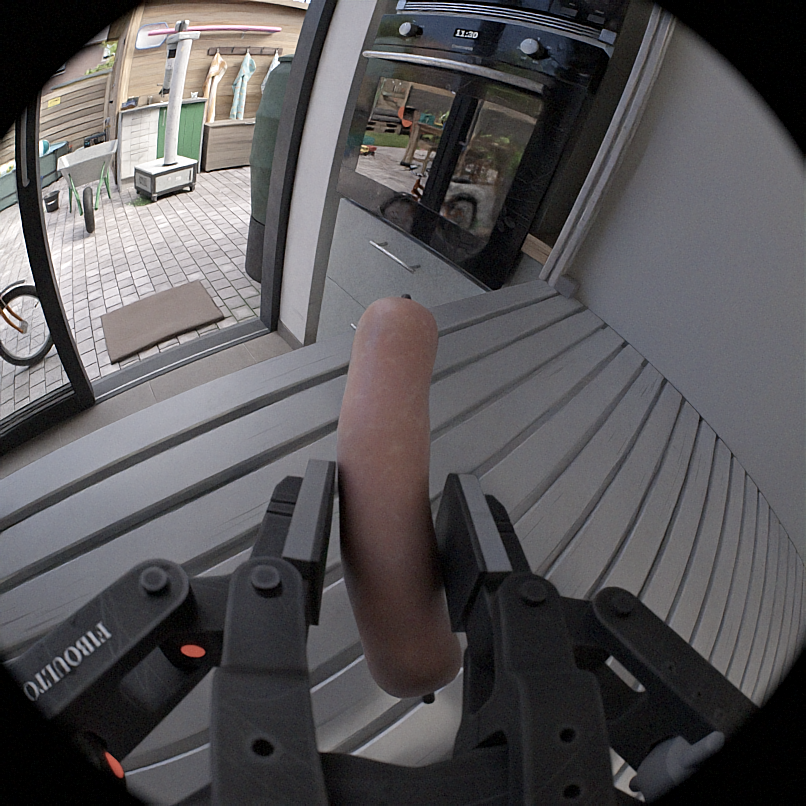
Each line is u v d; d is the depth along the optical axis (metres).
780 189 0.205
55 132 2.639
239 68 2.526
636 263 0.437
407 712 0.149
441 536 0.096
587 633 0.053
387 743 0.131
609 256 0.466
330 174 0.997
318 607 0.066
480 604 0.064
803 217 0.192
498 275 0.727
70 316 1.348
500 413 0.313
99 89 2.705
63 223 1.939
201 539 0.183
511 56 0.454
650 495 0.296
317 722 0.133
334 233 1.089
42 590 0.118
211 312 1.577
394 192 0.824
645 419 0.394
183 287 1.652
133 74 1.752
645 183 0.370
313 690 0.145
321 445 0.248
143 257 1.803
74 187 1.743
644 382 0.430
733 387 0.374
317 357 0.302
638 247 0.424
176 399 0.239
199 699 0.122
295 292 1.401
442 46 0.527
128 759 0.080
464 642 0.181
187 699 0.119
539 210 0.638
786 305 0.267
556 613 0.053
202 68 2.247
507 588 0.059
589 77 0.386
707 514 0.297
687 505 0.298
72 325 1.316
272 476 0.223
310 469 0.087
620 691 0.051
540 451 0.295
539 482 0.273
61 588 0.126
